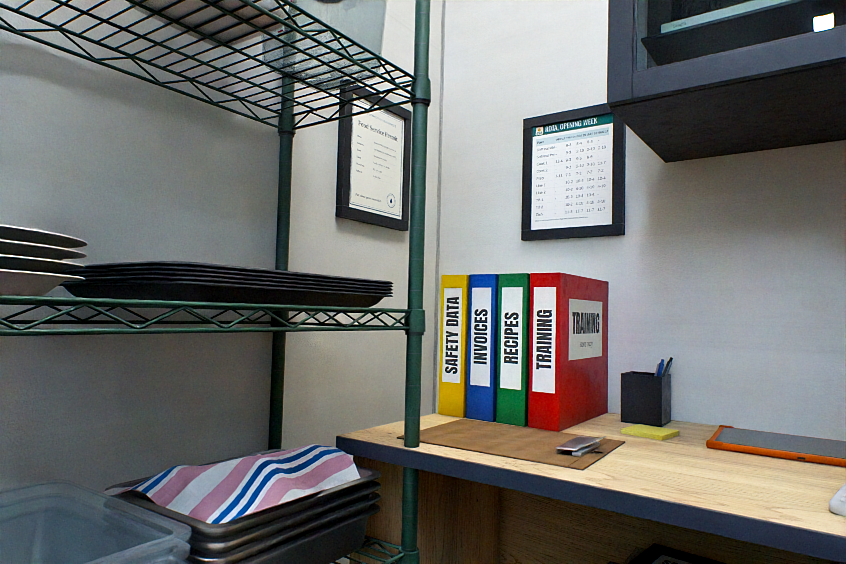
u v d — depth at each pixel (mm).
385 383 1433
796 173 1148
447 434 1017
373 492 941
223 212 1055
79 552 853
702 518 669
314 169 1242
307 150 1226
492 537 1395
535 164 1454
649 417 1171
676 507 685
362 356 1364
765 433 1065
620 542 1258
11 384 784
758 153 1188
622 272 1330
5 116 782
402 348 1492
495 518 1409
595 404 1250
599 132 1364
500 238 1516
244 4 743
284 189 1132
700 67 870
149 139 943
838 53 774
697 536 1173
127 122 914
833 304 1103
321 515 832
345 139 1293
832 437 1093
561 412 1093
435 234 1622
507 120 1524
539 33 1485
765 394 1157
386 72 891
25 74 802
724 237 1214
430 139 1605
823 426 1102
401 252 1492
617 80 940
